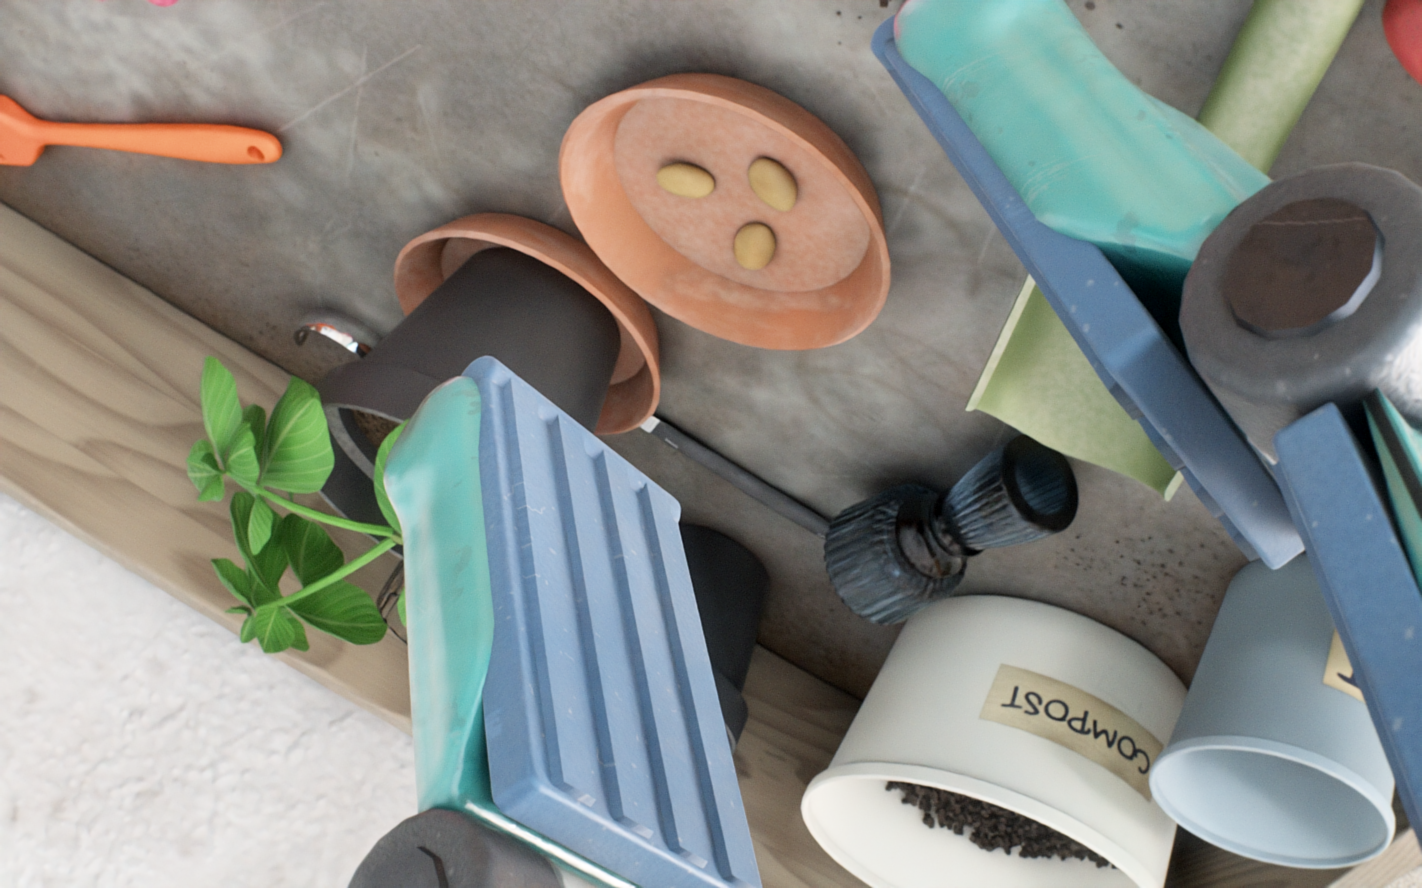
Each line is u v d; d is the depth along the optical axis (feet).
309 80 1.846
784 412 2.001
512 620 0.343
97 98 2.075
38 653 2.305
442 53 1.707
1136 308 0.271
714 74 1.556
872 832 2.332
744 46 1.514
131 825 2.251
